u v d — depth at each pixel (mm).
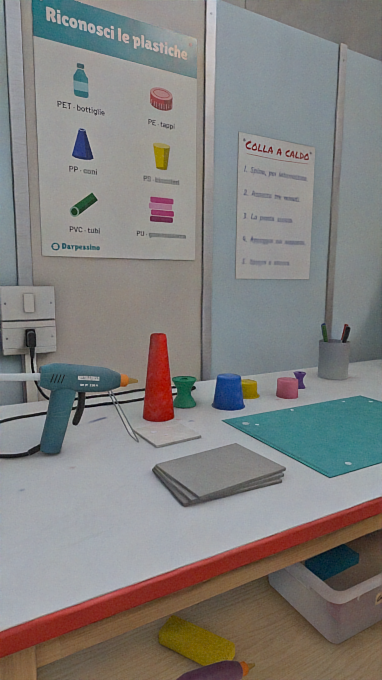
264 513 510
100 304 1102
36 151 984
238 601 1068
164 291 1184
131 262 1128
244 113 1233
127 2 1038
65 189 1023
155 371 831
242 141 1239
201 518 499
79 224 1049
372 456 673
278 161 1309
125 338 1147
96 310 1099
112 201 1081
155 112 1104
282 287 1383
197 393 1047
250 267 1310
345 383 1159
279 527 482
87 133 1030
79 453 682
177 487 553
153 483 583
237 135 1231
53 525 482
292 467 636
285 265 1375
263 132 1272
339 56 1369
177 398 936
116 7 1027
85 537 460
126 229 1107
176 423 809
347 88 1407
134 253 1126
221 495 546
